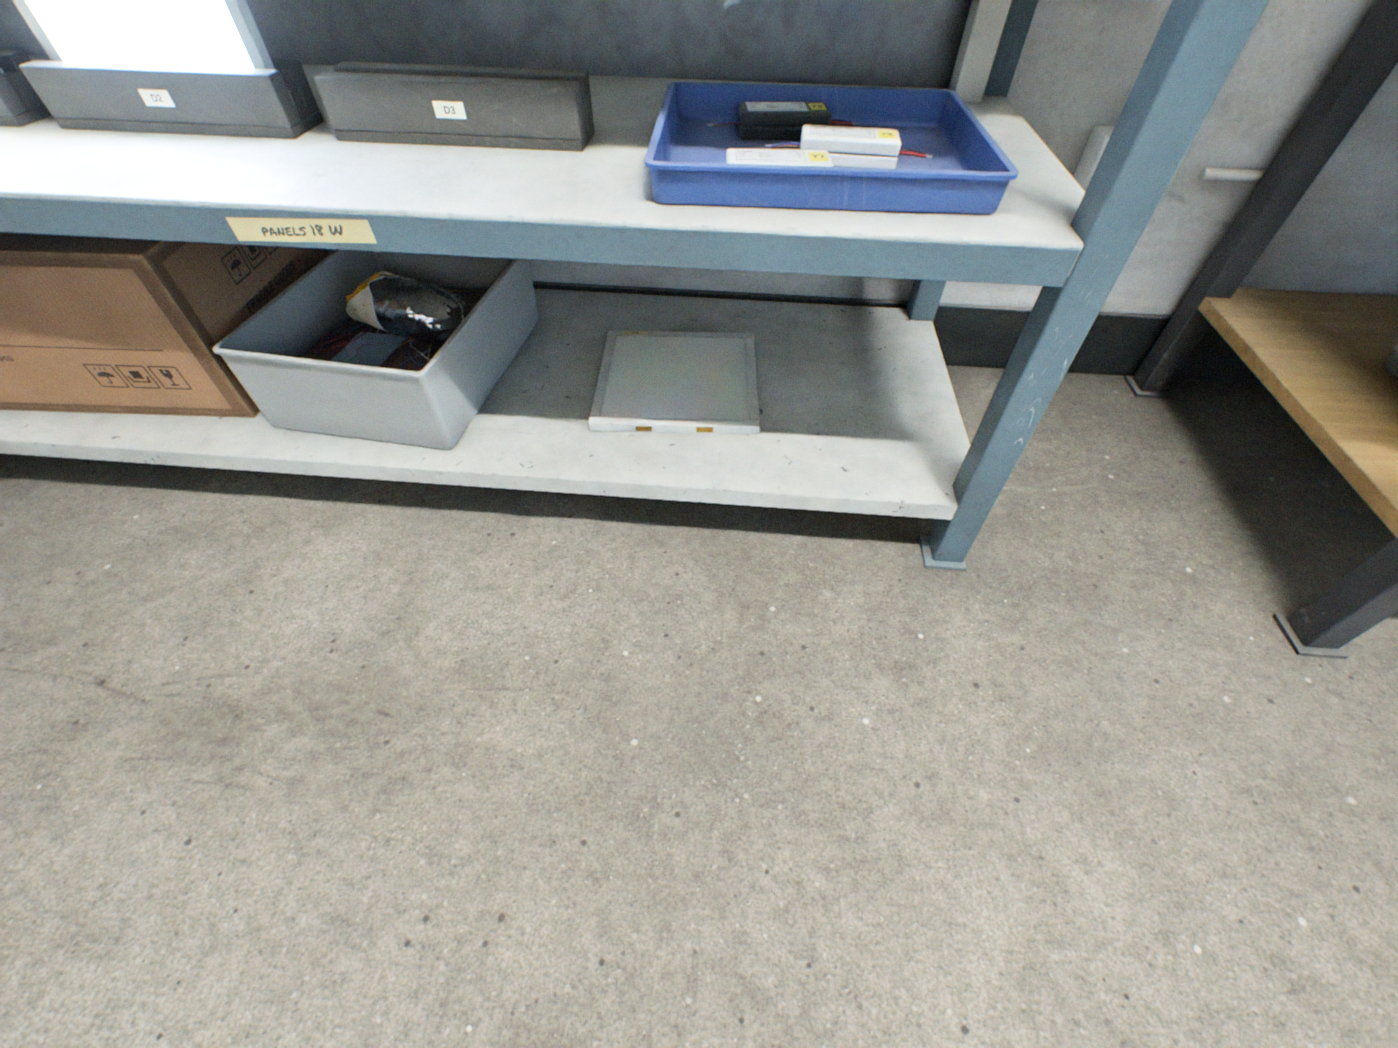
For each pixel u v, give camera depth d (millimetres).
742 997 503
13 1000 496
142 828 581
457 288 965
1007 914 544
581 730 650
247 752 630
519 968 514
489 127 603
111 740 636
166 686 677
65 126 635
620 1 745
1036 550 820
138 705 662
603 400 826
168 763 622
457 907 542
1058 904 549
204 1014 491
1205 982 513
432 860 566
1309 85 770
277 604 749
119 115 623
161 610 742
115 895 545
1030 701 677
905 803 605
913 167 587
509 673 692
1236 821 597
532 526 838
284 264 856
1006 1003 502
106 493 869
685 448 783
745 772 623
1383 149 814
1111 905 549
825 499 732
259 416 815
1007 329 1039
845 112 667
